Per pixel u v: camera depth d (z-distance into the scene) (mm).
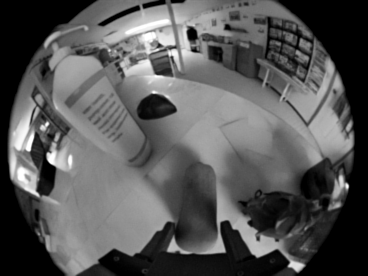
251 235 97
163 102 229
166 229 88
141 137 167
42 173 139
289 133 173
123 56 4862
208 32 2305
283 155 153
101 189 182
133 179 186
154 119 262
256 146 177
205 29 2281
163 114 243
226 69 2098
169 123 248
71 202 163
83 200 168
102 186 186
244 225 111
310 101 593
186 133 221
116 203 161
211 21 1659
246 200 133
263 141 179
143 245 114
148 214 148
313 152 120
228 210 132
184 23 3237
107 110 92
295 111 1051
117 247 107
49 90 455
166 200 158
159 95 237
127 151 145
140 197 165
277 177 136
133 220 143
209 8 1059
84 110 68
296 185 110
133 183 181
